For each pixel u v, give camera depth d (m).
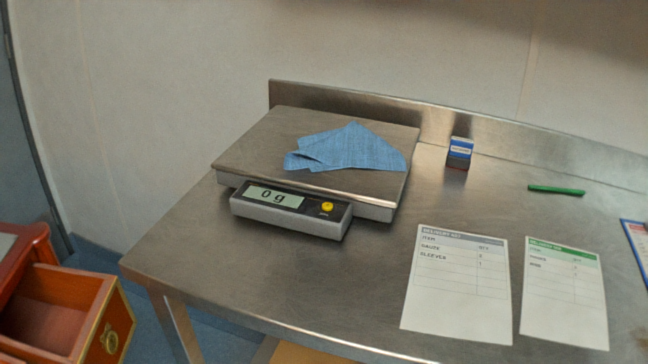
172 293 0.531
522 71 0.725
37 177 1.450
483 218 0.652
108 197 1.424
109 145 1.266
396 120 0.867
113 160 1.298
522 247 0.588
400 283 0.535
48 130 1.371
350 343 0.454
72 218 1.633
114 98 1.146
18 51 1.199
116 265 1.675
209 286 0.524
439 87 0.811
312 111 0.855
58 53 1.138
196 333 1.424
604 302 0.473
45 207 1.520
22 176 1.366
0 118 1.198
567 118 0.733
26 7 1.084
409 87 0.835
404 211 0.668
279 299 0.510
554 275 0.531
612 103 0.671
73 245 1.721
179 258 0.565
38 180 1.458
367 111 0.879
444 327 0.468
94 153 1.321
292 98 0.926
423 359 0.431
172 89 1.051
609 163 0.721
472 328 0.463
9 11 1.090
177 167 1.198
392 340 0.456
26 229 0.736
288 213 0.597
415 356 0.435
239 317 0.500
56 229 1.602
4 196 1.283
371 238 0.612
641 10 0.543
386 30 0.786
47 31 1.105
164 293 0.540
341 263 0.567
